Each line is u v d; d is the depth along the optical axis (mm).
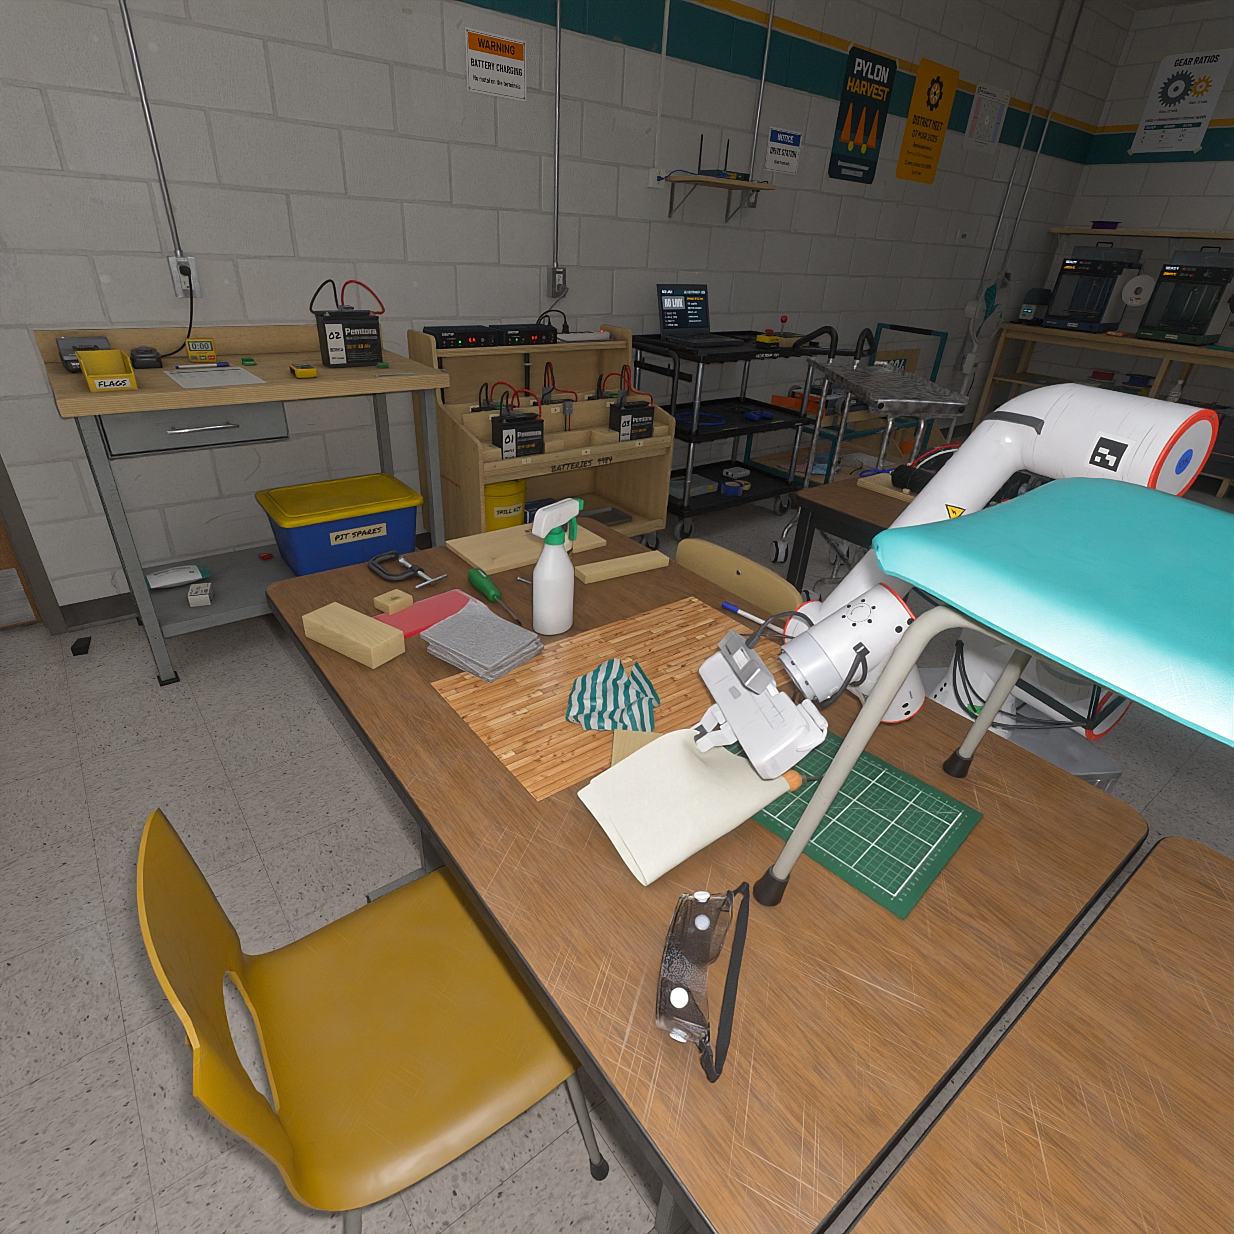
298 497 2468
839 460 4282
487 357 2893
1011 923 709
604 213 3033
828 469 3767
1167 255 5050
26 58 1834
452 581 1318
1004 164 4669
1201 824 1914
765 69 3199
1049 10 4287
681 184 3209
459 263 2744
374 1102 840
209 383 1968
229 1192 1075
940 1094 1259
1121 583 484
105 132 1982
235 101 2127
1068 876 768
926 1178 509
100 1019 1292
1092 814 857
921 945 681
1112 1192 508
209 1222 1042
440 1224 1055
